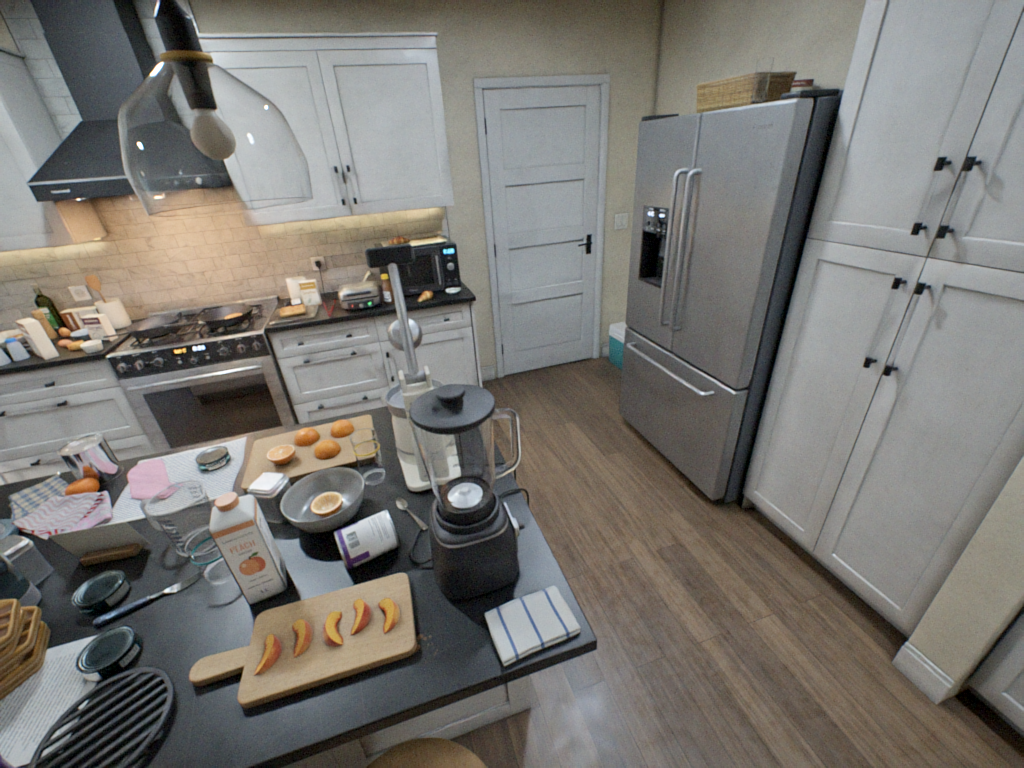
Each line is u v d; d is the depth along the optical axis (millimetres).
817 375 1665
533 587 862
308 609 832
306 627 780
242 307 2567
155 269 2648
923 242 1258
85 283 2576
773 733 1381
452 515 790
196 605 878
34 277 2493
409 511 1057
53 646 820
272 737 664
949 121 1157
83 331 2474
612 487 2423
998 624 1228
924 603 1451
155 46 2232
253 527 805
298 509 1067
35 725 701
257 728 676
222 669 743
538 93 2857
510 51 2707
